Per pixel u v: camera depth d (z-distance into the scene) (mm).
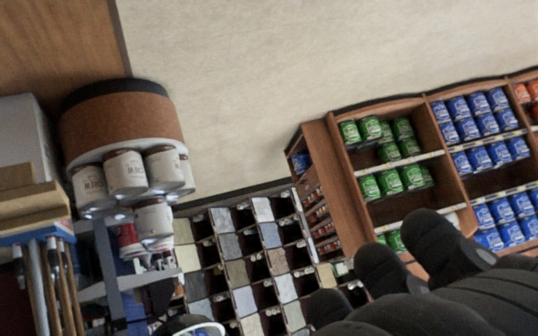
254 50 2122
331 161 3307
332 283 4982
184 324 2031
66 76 1872
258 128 3202
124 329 2226
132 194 1987
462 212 3341
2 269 5054
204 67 2138
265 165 4278
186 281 4586
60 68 1805
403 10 2173
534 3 2537
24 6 1428
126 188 1846
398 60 2755
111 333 2523
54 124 2246
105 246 2331
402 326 61
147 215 2060
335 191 3242
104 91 1973
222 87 2401
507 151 3500
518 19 2690
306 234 4957
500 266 99
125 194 1955
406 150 3578
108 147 1882
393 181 3235
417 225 165
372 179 3219
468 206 3260
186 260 4696
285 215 5373
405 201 3612
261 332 4729
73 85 1954
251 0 1744
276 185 5011
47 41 1623
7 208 620
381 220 3525
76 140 1936
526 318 70
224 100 2569
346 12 2036
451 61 3044
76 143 1935
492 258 152
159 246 2458
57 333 1821
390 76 2978
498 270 93
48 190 618
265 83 2511
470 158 3474
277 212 5245
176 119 2171
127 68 1946
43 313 1676
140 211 2070
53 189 619
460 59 3058
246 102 2690
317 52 2333
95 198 1899
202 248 4955
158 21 1700
